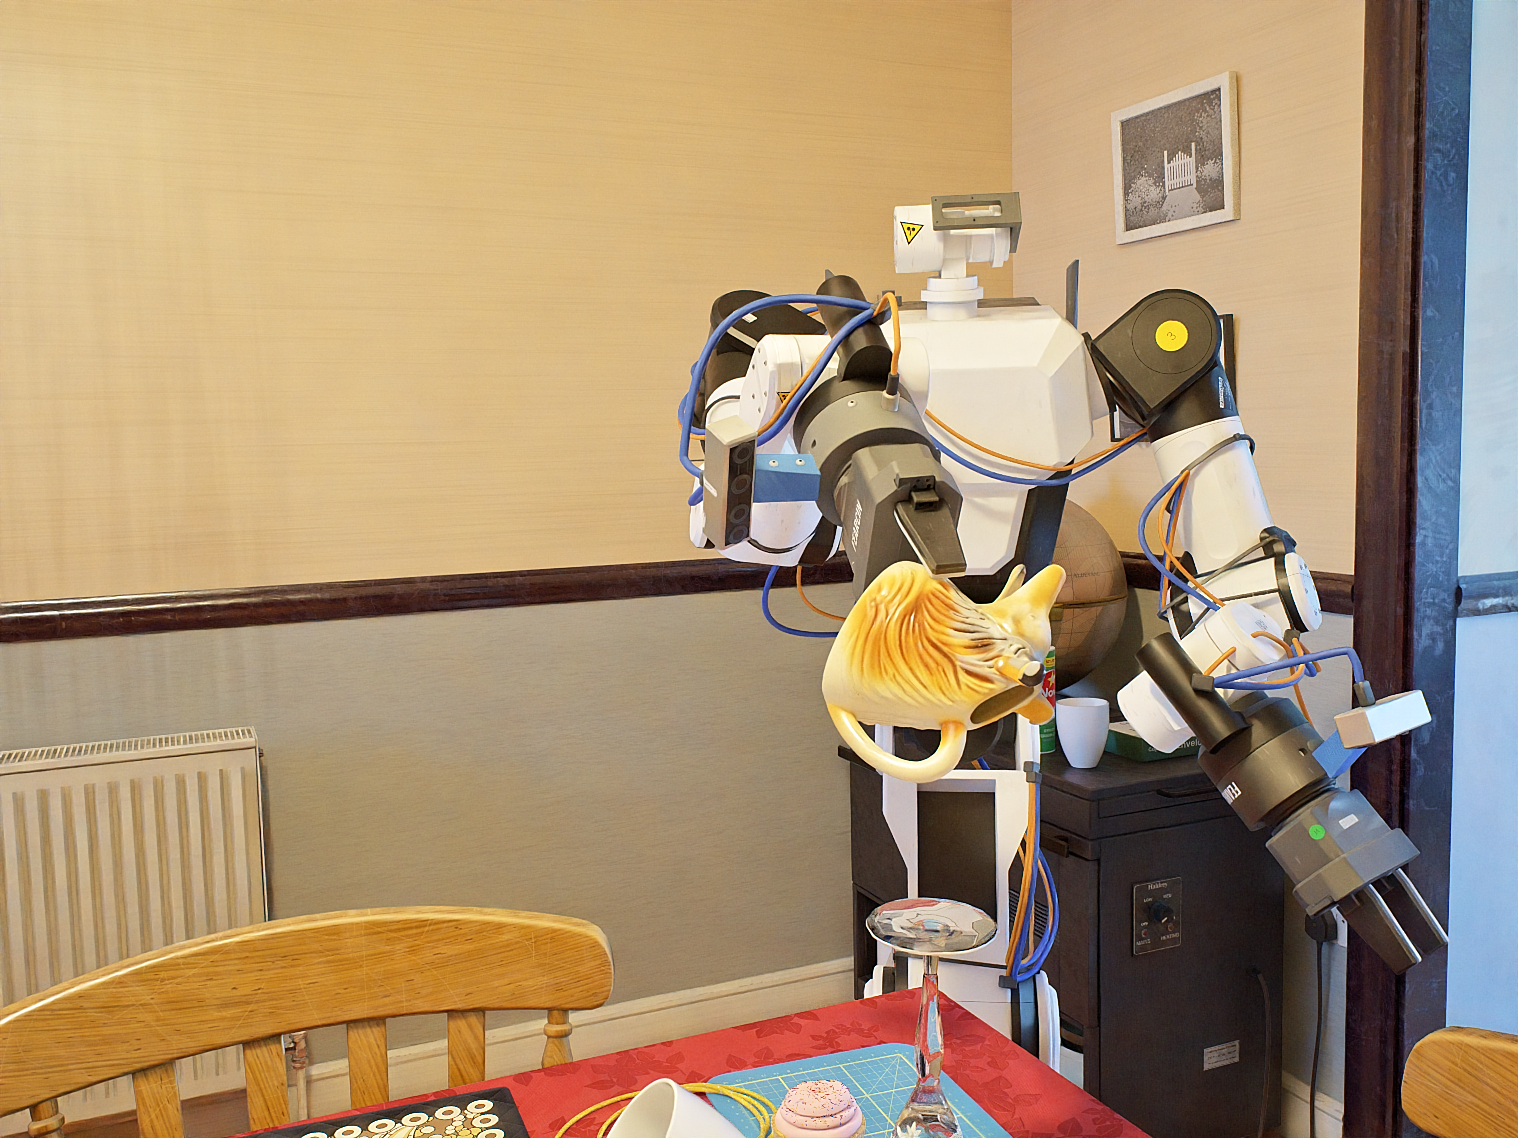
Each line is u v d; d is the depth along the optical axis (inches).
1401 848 39.56
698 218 102.14
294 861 93.45
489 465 96.99
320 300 91.39
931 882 56.15
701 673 105.06
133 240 86.44
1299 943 88.98
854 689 29.05
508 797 99.41
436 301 94.58
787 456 34.48
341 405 92.47
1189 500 52.18
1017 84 111.99
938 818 56.42
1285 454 87.67
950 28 109.88
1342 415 83.27
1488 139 79.39
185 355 88.20
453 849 98.00
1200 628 42.39
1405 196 77.47
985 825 56.12
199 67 87.26
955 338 51.57
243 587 90.44
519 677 99.07
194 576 89.43
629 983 104.51
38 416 84.97
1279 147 86.65
